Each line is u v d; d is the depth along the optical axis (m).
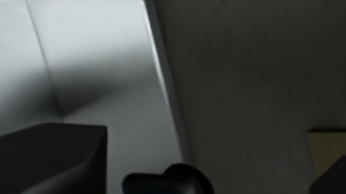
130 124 0.522
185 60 0.494
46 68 0.542
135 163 0.535
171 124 0.502
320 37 0.433
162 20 0.491
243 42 0.463
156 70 0.490
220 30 0.469
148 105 0.506
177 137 0.506
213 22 0.469
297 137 0.470
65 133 0.127
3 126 0.508
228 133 0.499
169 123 0.502
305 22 0.435
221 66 0.480
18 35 0.520
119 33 0.494
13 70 0.516
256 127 0.484
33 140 0.121
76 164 0.109
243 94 0.479
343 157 0.127
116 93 0.518
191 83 0.499
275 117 0.473
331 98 0.446
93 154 0.116
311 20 0.432
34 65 0.532
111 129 0.535
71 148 0.117
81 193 0.111
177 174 0.419
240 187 0.512
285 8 0.438
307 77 0.449
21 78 0.522
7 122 0.511
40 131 0.127
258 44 0.458
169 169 0.426
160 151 0.517
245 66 0.470
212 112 0.499
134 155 0.533
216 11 0.465
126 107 0.518
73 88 0.539
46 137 0.123
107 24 0.496
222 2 0.460
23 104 0.523
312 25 0.433
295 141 0.472
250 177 0.504
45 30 0.530
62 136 0.124
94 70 0.520
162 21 0.491
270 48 0.454
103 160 0.133
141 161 0.531
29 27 0.528
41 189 0.100
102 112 0.533
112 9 0.489
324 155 0.460
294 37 0.442
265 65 0.461
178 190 0.400
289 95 0.461
